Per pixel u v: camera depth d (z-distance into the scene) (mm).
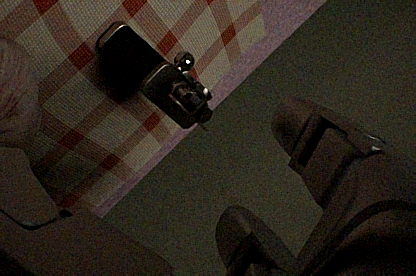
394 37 317
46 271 59
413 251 60
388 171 85
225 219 193
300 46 345
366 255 60
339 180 122
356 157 120
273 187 304
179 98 175
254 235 171
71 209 81
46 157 218
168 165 344
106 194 267
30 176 80
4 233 62
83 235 71
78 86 204
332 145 130
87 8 180
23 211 69
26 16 165
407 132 283
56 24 176
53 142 215
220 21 234
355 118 302
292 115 169
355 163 121
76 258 65
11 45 145
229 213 193
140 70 175
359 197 78
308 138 160
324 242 79
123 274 66
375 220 67
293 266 99
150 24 207
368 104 303
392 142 284
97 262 66
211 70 255
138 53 179
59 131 213
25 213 69
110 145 242
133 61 178
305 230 282
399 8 325
